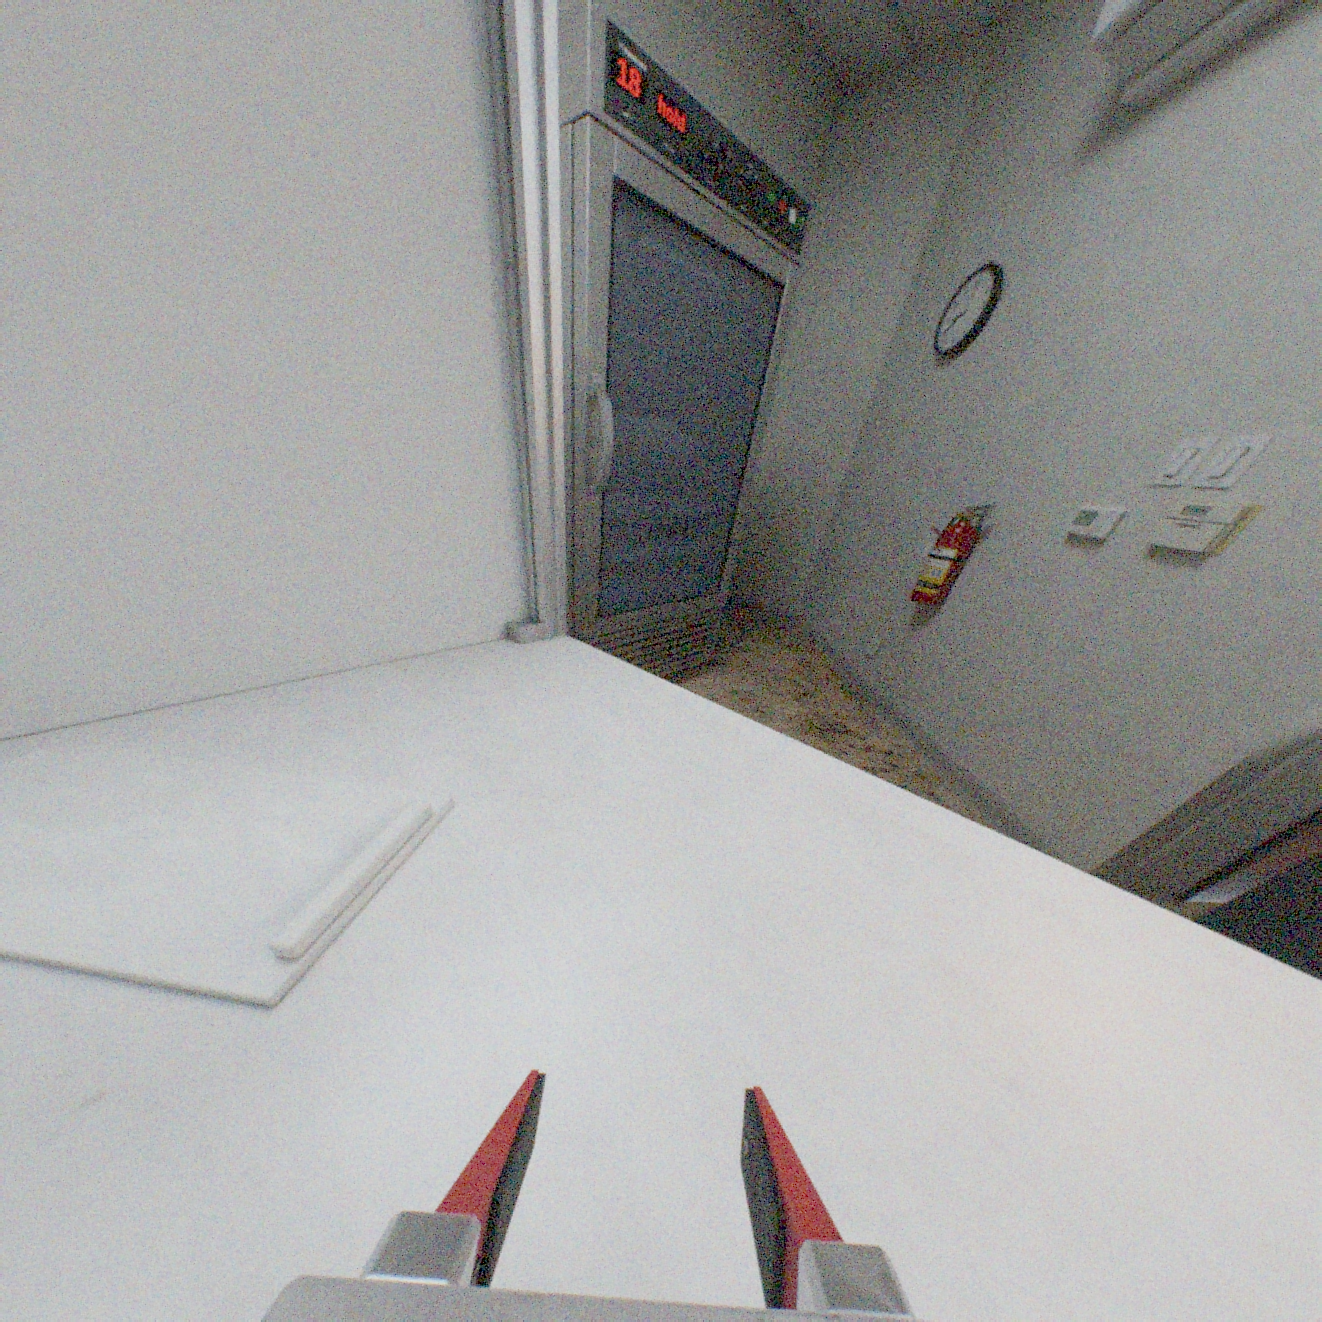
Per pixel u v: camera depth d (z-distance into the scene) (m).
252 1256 0.156
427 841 0.325
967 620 1.530
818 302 2.247
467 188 0.404
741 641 2.660
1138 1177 0.194
